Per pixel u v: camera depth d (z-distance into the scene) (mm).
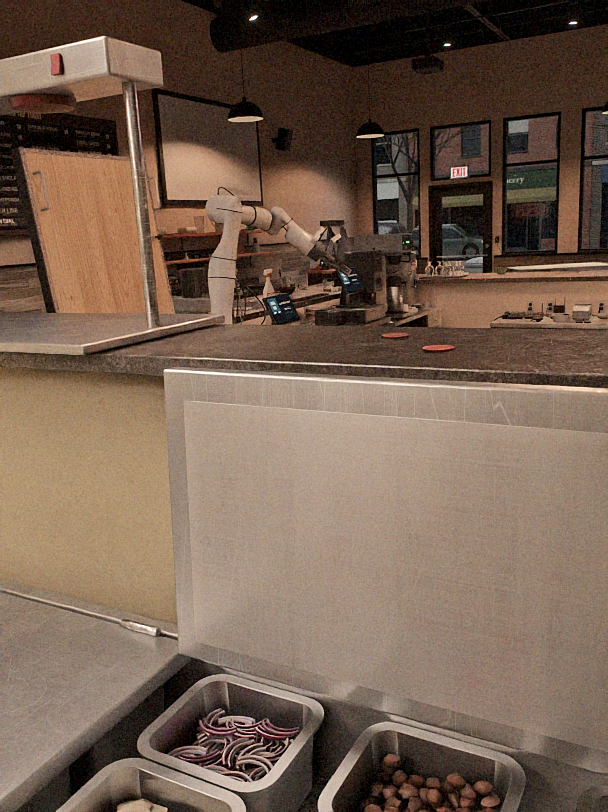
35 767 729
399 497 722
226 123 9469
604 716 661
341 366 910
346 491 750
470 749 768
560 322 6550
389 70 12370
